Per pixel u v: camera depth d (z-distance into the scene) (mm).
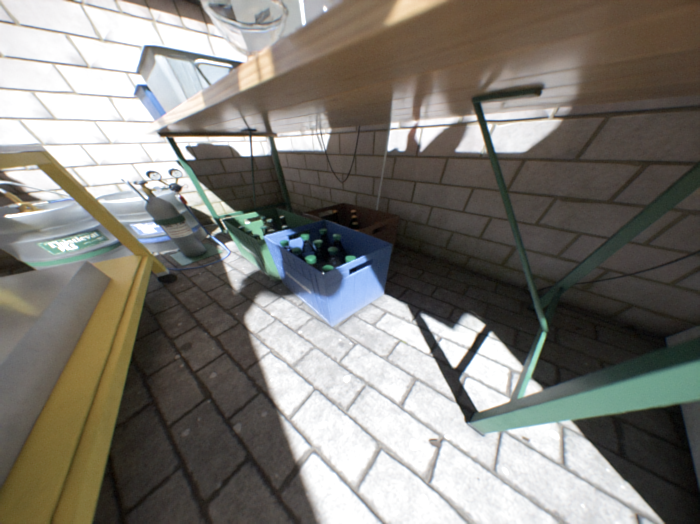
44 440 297
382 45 149
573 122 529
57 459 278
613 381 197
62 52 887
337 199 1383
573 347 606
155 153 1236
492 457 401
